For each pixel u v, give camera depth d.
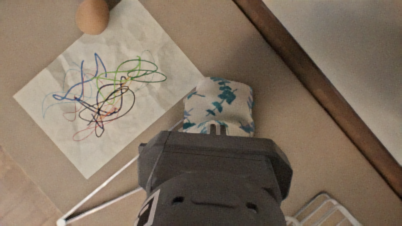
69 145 0.416
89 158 0.417
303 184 0.416
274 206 0.140
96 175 0.418
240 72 0.409
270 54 0.407
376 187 0.415
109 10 0.407
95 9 0.367
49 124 0.415
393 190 0.423
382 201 0.416
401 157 0.328
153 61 0.409
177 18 0.406
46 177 0.419
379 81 0.256
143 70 0.410
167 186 0.143
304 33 0.309
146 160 0.211
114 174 0.418
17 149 0.418
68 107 0.414
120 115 0.413
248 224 0.113
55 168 0.418
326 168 0.415
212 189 0.130
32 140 0.417
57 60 0.410
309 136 0.413
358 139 0.394
